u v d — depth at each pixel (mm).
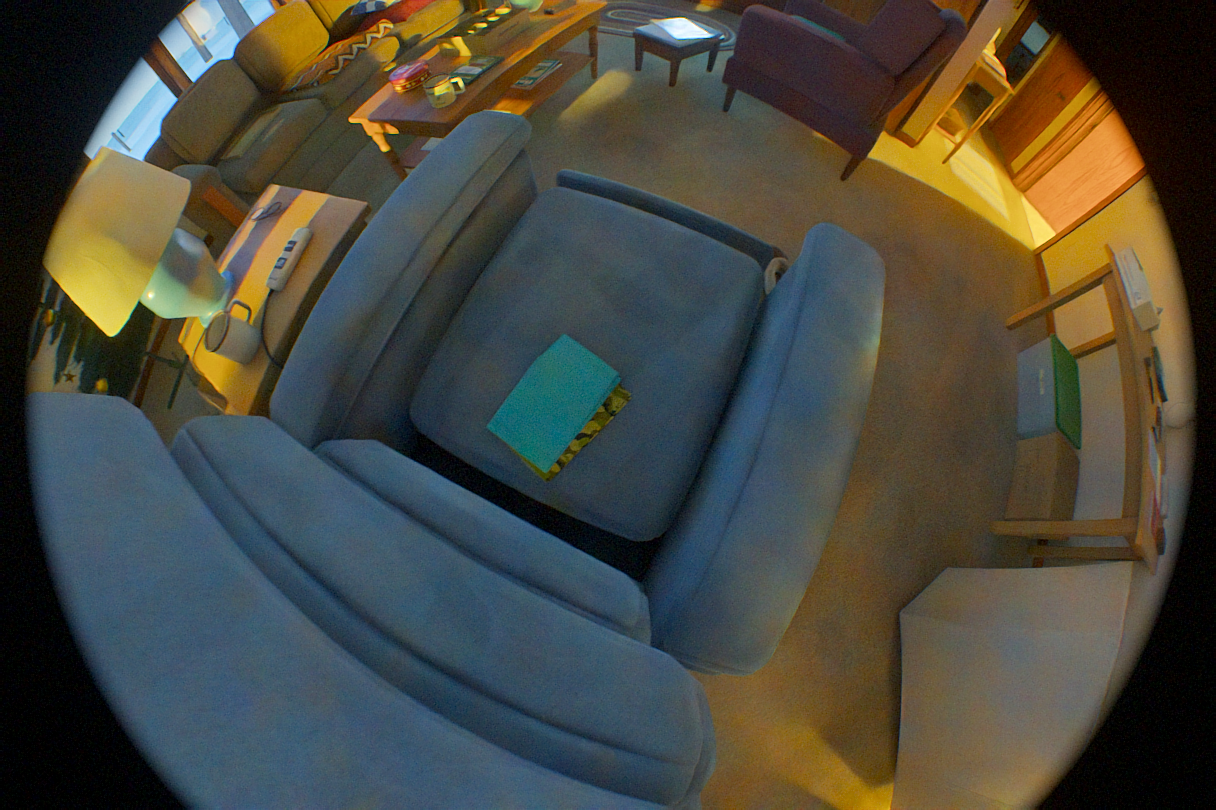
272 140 847
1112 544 479
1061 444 782
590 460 549
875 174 1316
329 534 204
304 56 911
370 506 265
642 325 588
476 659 181
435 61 895
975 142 1528
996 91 739
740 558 390
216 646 67
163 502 98
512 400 552
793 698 875
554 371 557
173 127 517
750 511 403
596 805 99
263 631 92
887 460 1036
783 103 1120
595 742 165
